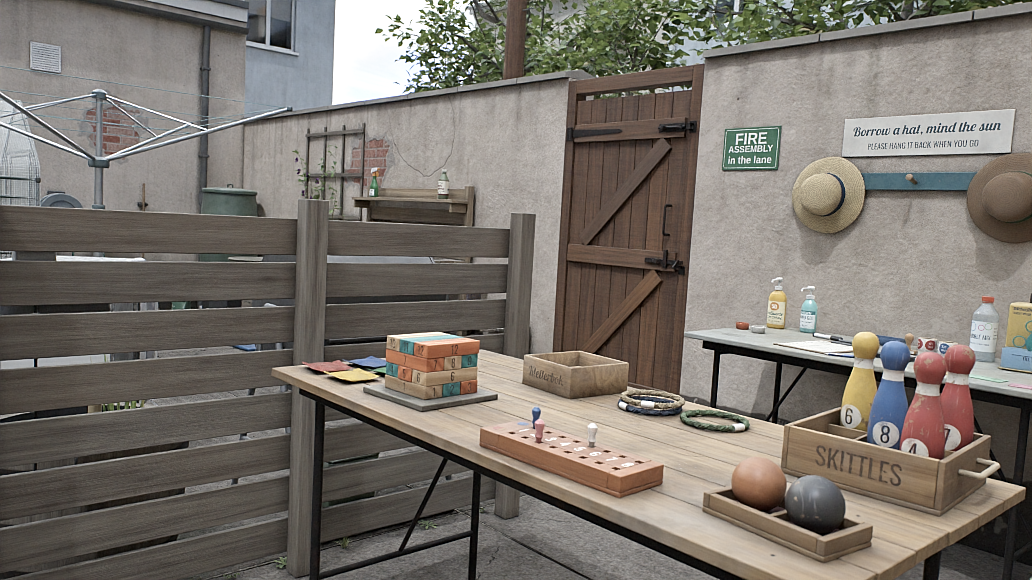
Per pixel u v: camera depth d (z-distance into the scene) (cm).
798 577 95.1
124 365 211.9
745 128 372.8
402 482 277.0
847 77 336.3
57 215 197.7
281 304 284.2
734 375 380.4
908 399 319.8
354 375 190.1
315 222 236.7
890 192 323.7
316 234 237.4
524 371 197.6
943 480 118.5
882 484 124.7
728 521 111.7
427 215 559.1
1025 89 287.2
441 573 254.4
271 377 240.2
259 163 783.5
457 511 309.5
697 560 109.8
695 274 396.2
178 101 764.5
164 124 758.2
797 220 354.5
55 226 197.7
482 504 317.3
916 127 314.9
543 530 294.2
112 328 208.9
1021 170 284.5
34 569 220.9
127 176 741.2
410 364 172.4
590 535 291.9
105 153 726.8
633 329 428.6
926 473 120.1
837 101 339.8
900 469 122.7
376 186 592.8
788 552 102.5
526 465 132.6
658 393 184.1
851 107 335.2
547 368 190.2
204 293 224.1
